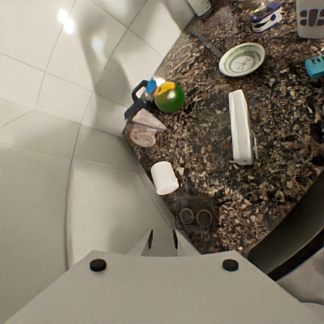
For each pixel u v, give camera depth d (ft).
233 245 0.495
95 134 1.455
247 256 0.889
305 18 0.265
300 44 0.356
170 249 0.641
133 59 1.341
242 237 0.477
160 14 1.082
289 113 0.414
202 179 0.722
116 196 0.796
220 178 0.640
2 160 0.398
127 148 1.672
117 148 1.482
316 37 0.290
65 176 0.646
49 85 1.000
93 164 0.934
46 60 0.839
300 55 0.362
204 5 0.868
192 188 0.760
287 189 0.387
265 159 0.483
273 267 0.407
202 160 0.750
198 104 0.858
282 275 0.307
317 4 0.195
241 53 0.601
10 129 0.572
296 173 0.370
